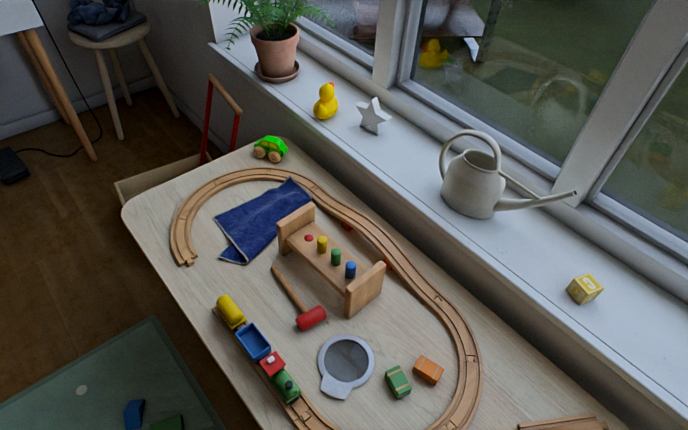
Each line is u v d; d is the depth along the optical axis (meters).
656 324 0.815
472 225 0.966
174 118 2.095
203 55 1.618
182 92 2.027
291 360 0.862
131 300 1.432
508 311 0.954
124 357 1.297
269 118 1.432
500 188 0.917
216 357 0.861
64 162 1.867
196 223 1.089
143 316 1.394
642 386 0.741
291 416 0.780
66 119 2.021
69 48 1.925
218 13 1.422
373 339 0.896
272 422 0.784
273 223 1.084
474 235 0.947
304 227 1.008
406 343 0.893
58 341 1.331
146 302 1.428
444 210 0.993
